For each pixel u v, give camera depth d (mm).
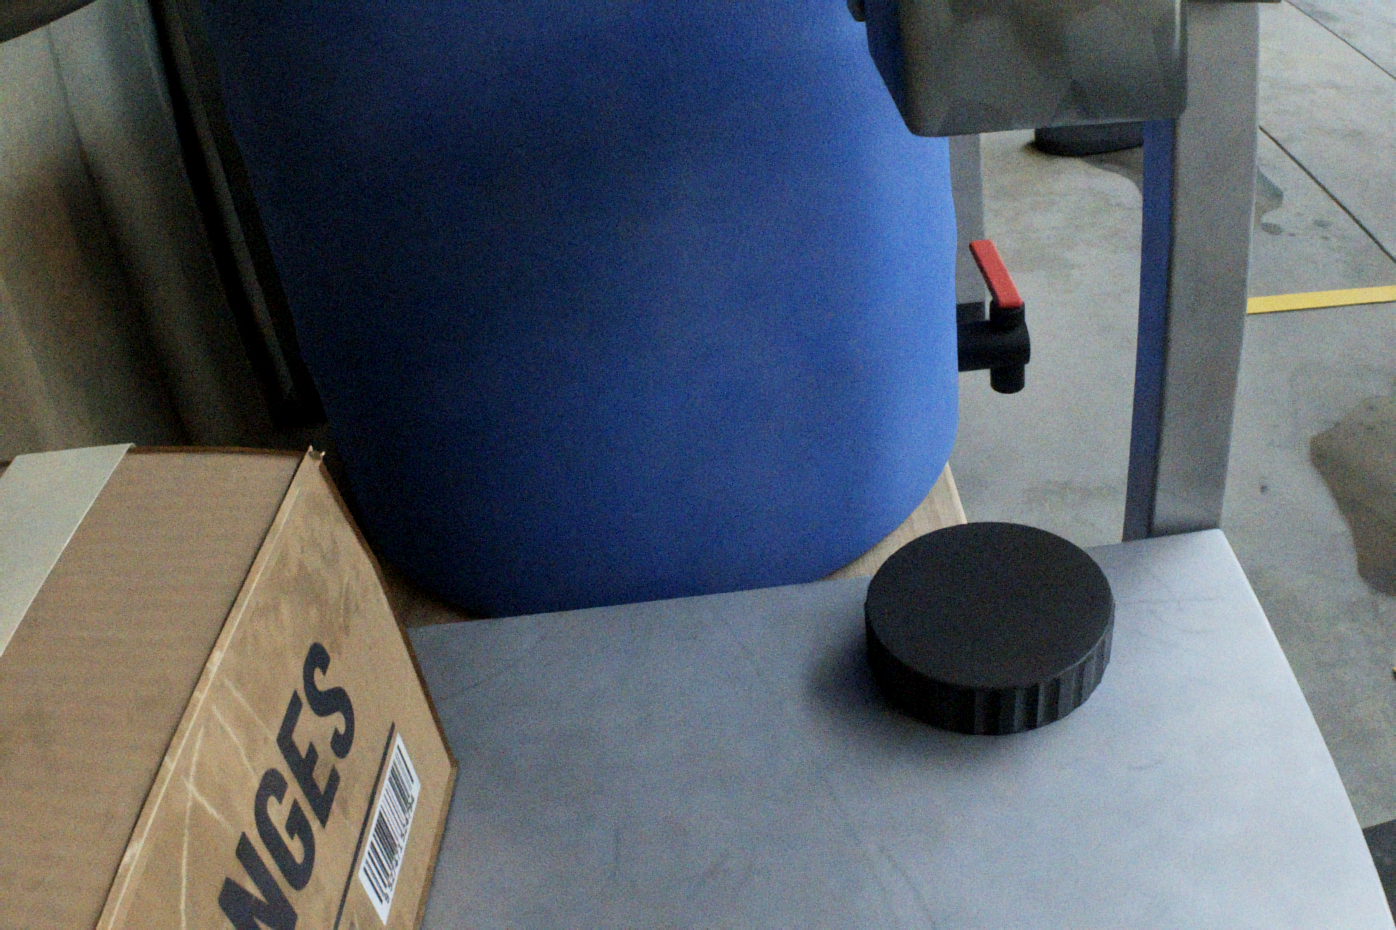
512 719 464
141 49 812
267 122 523
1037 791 402
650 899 391
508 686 478
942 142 609
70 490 353
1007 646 425
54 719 272
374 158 497
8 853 238
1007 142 1308
